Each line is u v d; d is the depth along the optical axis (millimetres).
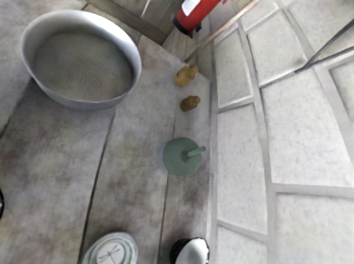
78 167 204
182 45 901
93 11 283
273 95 297
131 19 1154
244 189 294
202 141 398
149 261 225
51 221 162
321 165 189
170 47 1135
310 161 205
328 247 153
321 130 202
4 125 157
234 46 460
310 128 218
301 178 209
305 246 171
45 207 163
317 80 224
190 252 263
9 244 131
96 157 224
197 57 677
